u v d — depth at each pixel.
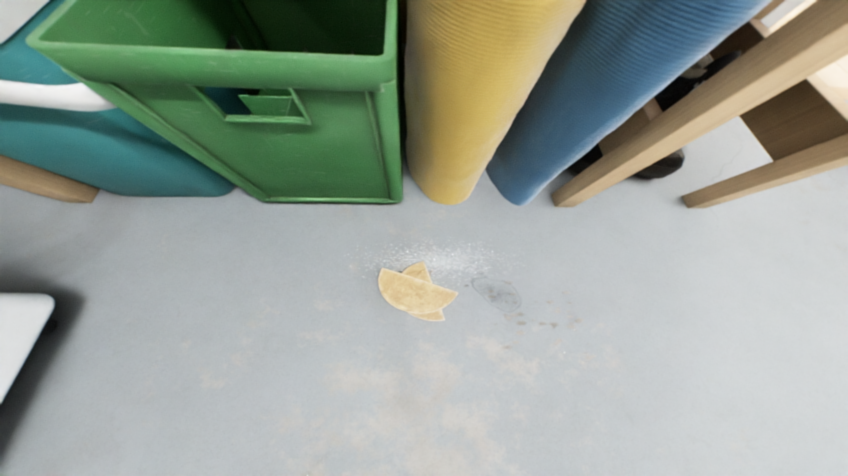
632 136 0.290
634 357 0.349
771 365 0.355
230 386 0.310
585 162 0.439
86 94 0.199
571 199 0.409
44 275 0.351
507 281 0.384
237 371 0.317
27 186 0.339
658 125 0.260
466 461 0.292
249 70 0.173
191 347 0.325
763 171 0.361
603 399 0.326
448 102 0.230
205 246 0.381
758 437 0.318
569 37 0.231
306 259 0.381
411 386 0.320
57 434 0.282
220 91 0.391
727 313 0.382
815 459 0.312
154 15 0.232
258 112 0.376
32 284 0.346
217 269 0.368
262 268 0.372
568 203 0.426
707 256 0.421
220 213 0.405
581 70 0.229
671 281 0.399
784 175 0.341
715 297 0.392
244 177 0.331
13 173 0.320
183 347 0.324
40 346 0.316
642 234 0.432
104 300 0.342
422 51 0.213
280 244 0.389
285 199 0.396
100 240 0.376
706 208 0.462
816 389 0.345
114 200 0.404
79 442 0.281
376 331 0.345
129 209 0.399
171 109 0.213
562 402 0.322
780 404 0.335
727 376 0.346
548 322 0.362
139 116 0.215
